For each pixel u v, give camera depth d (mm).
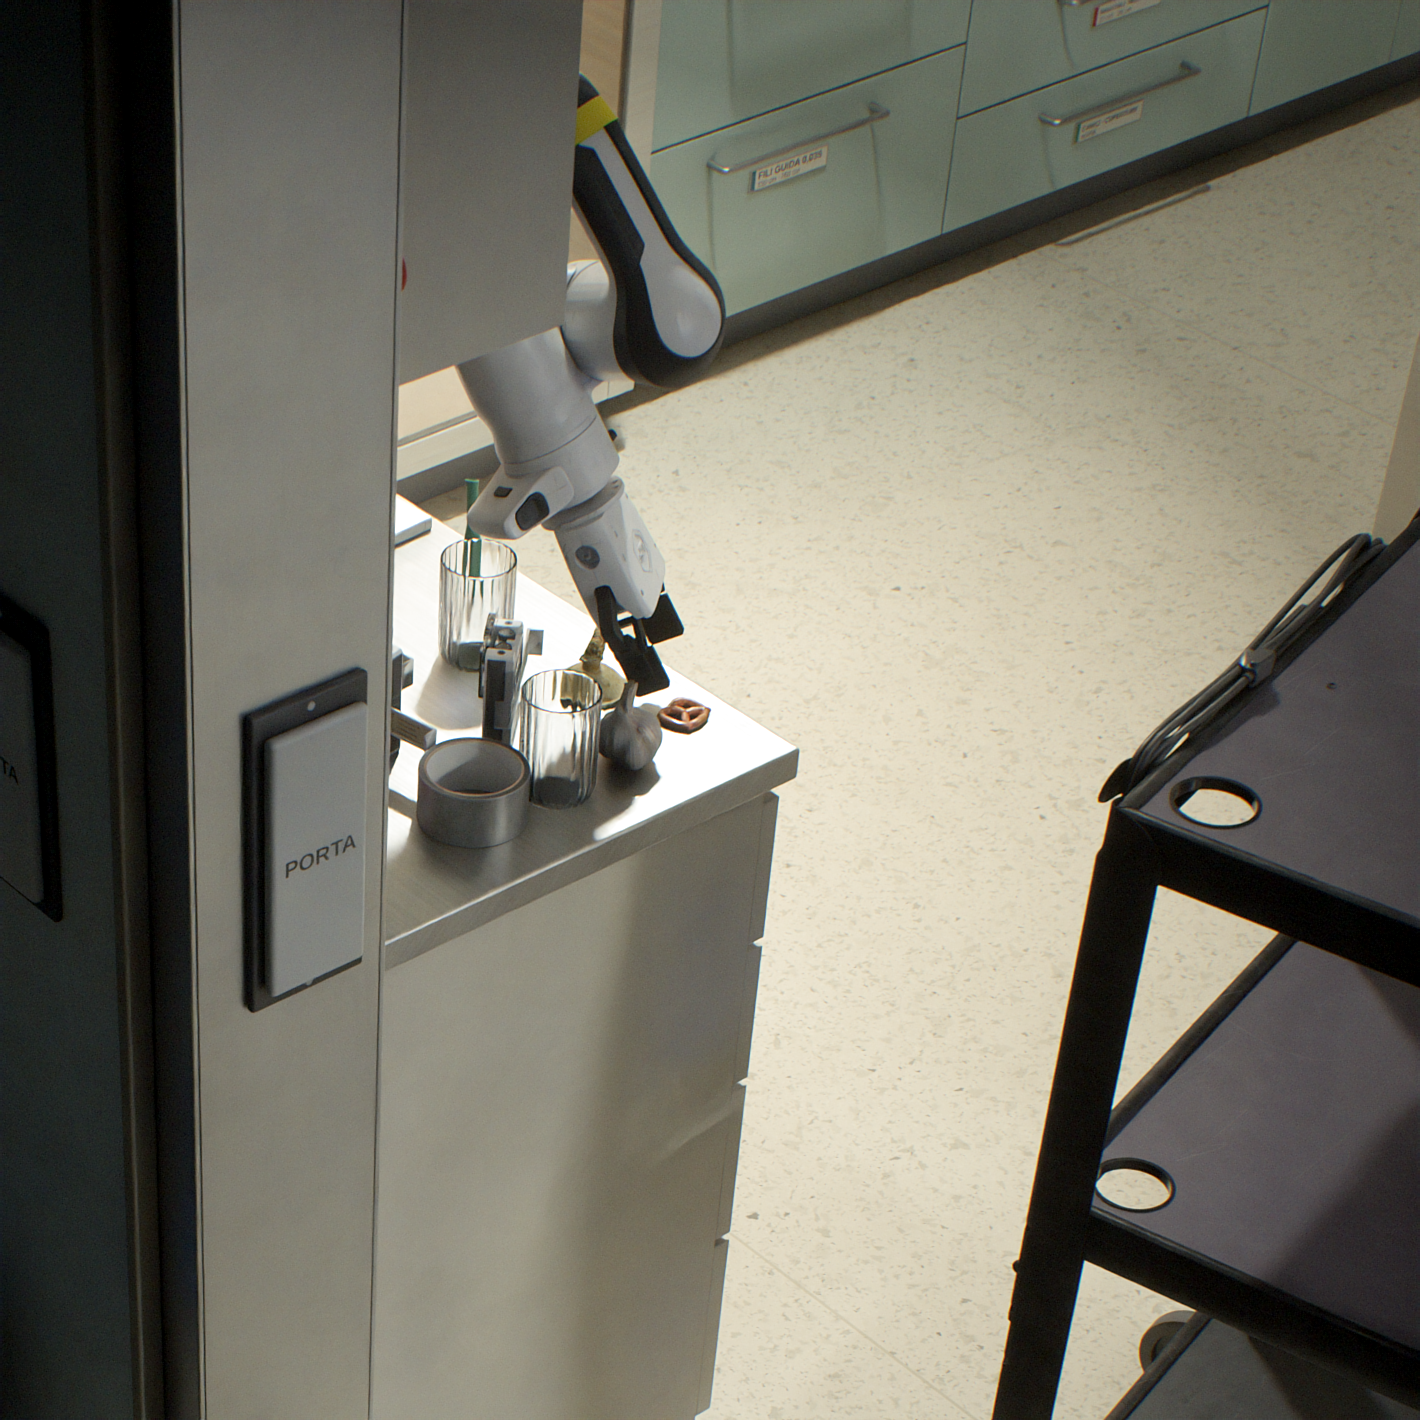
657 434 5213
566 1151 3114
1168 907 4340
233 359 2182
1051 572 4927
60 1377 2956
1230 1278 2833
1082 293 5554
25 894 2590
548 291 2519
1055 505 5064
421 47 2323
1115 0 5429
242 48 2056
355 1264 2773
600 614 2911
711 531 5006
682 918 3033
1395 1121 2990
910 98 5260
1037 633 4808
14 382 2337
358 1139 2688
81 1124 2723
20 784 2524
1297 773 2703
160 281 2134
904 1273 3838
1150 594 4884
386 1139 2941
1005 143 5452
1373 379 5348
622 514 2925
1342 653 2831
